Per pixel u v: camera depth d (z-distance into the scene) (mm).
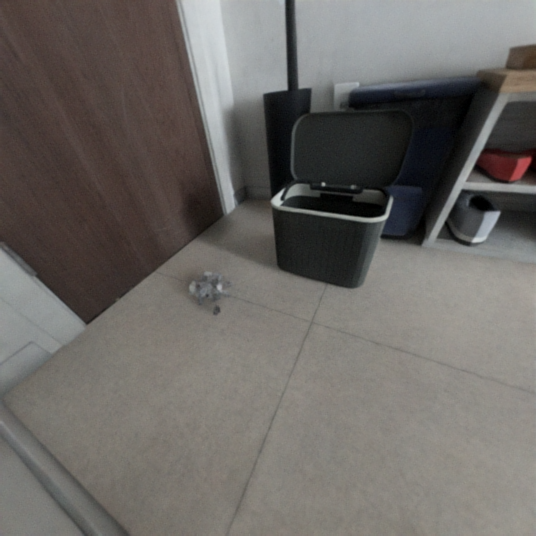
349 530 316
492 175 584
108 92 562
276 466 376
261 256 829
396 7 627
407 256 751
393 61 694
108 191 617
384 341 528
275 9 736
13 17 405
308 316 603
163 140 727
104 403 481
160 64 659
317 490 350
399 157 546
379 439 390
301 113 756
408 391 443
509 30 572
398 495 337
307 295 661
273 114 763
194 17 705
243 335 577
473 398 423
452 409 413
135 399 481
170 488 368
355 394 448
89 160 561
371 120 535
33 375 547
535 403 408
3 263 460
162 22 636
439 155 621
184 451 404
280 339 558
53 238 534
